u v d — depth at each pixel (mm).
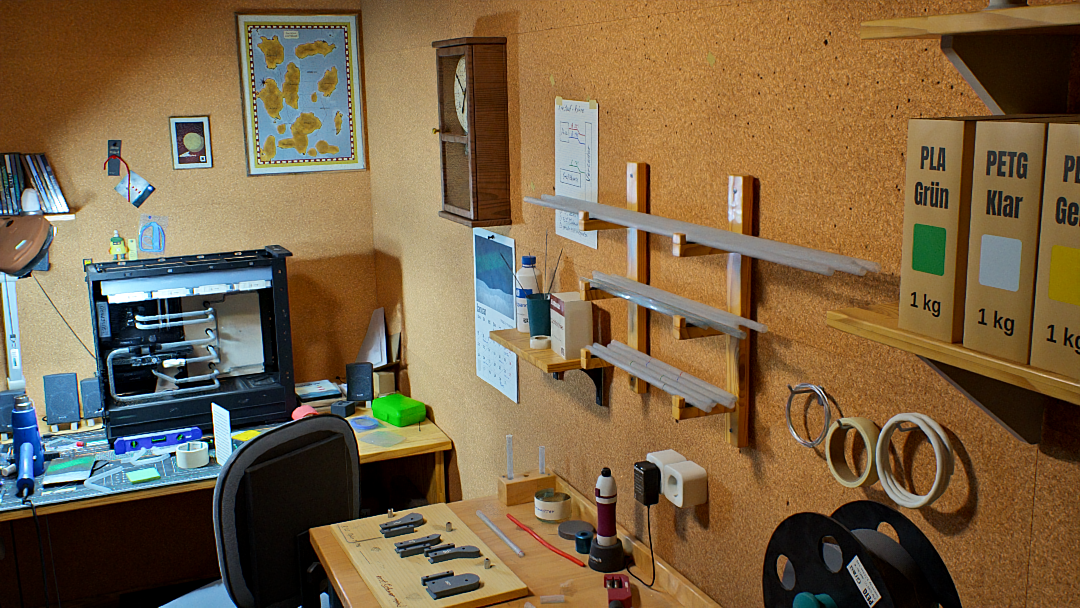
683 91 1795
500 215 2582
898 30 1027
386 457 3137
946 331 978
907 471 1376
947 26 969
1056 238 858
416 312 3466
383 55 3528
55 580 3621
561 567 2089
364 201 3866
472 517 2340
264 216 3731
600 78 2076
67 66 3398
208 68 3570
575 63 2173
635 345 1989
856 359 1448
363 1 3700
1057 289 861
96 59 3428
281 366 3367
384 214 3723
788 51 1519
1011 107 1062
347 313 3915
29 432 2946
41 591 3653
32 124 3387
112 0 3416
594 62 2093
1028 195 879
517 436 2705
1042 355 882
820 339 1517
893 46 1323
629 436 2113
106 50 3435
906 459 1376
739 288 1646
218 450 3035
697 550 1906
